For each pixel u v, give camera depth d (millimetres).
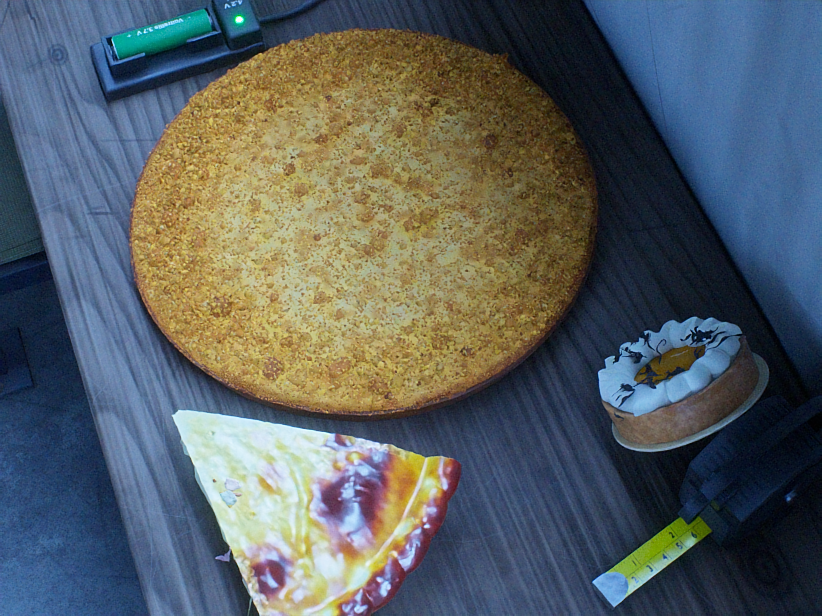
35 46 1023
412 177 913
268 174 928
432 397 842
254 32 986
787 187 793
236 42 988
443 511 785
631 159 945
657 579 802
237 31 983
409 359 850
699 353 819
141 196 928
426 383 846
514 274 881
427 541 777
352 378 842
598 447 844
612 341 878
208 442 803
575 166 914
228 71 975
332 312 871
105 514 1785
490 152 925
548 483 834
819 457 766
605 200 930
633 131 956
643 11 914
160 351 893
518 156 920
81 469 1817
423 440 852
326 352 855
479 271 883
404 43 970
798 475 766
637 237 915
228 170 931
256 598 759
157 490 846
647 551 801
